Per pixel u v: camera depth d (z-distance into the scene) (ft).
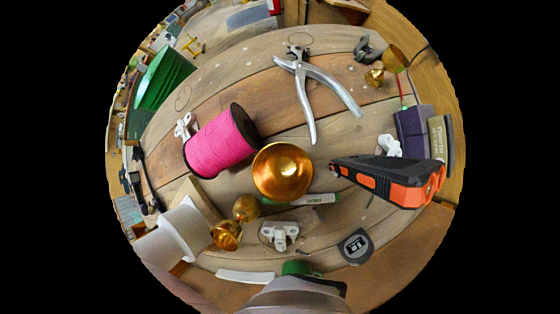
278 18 2.602
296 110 0.560
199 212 0.547
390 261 0.329
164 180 0.660
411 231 0.415
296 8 1.365
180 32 3.983
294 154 0.371
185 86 0.614
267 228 0.528
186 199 0.552
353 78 0.528
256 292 0.463
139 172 0.743
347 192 0.554
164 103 0.642
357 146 0.544
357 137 0.542
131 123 1.781
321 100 0.549
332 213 0.563
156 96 1.130
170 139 0.635
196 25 3.761
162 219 0.328
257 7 3.349
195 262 0.702
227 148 0.355
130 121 1.686
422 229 0.313
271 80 0.564
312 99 0.552
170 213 0.383
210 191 0.614
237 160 0.430
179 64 1.278
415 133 0.349
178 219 0.385
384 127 0.524
